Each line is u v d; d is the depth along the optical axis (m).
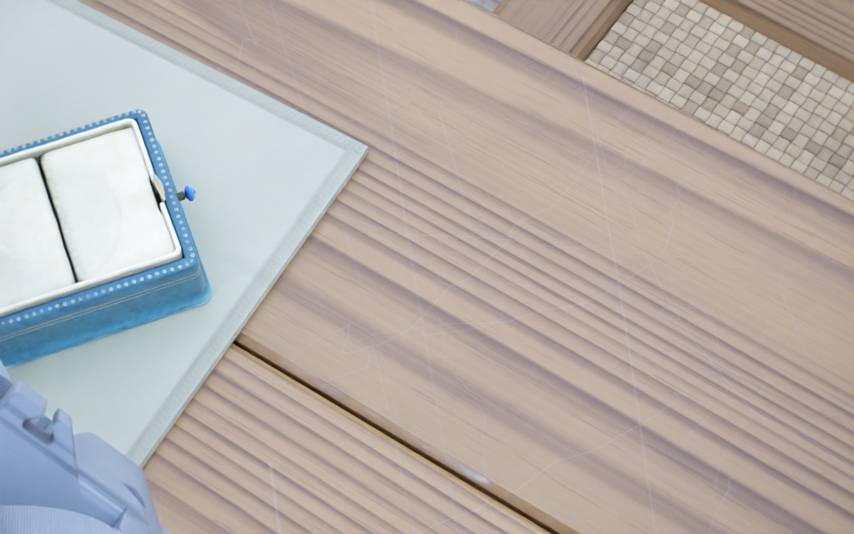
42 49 0.580
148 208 0.530
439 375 0.531
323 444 0.523
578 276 0.544
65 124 0.568
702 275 0.543
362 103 0.572
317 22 0.586
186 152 0.563
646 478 0.516
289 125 0.566
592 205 0.554
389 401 0.528
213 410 0.528
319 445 0.523
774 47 0.940
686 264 0.545
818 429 0.521
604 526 0.510
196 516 0.514
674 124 0.566
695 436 0.521
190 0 0.591
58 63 0.578
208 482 0.519
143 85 0.574
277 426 0.525
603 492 0.514
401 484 0.517
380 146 0.565
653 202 0.554
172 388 0.528
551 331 0.536
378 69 0.578
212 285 0.542
